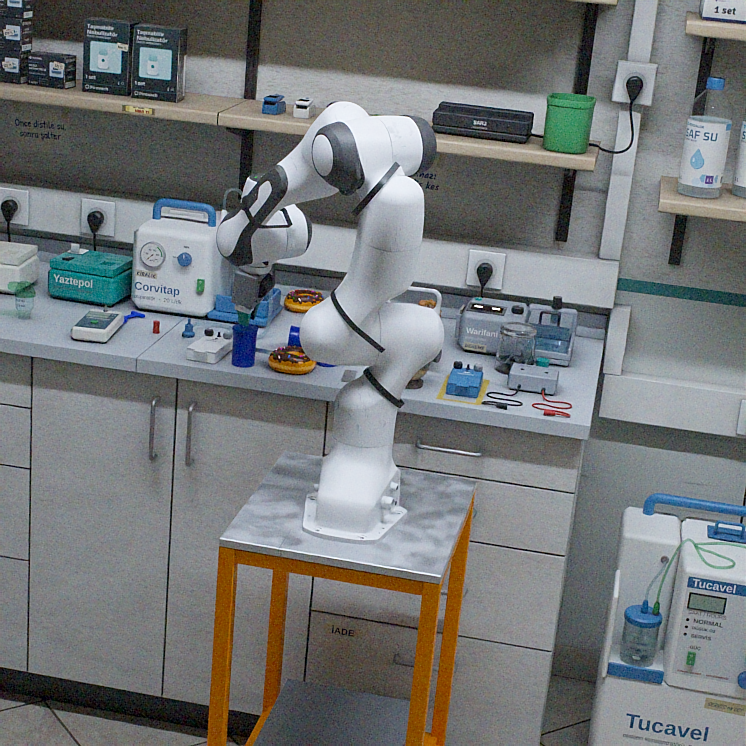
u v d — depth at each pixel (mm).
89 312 3169
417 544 2557
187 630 3218
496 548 3016
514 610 3051
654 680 3086
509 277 3378
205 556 3154
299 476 2799
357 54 3358
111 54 3272
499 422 2901
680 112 3257
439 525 2641
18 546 3238
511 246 3378
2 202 3533
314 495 2695
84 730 3313
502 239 3422
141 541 3174
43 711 3372
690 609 3022
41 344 3045
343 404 2580
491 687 3115
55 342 3060
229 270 3397
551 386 3004
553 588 3019
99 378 3075
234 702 3251
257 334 3236
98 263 3330
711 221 3316
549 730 3485
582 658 3706
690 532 3168
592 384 3111
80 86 3379
